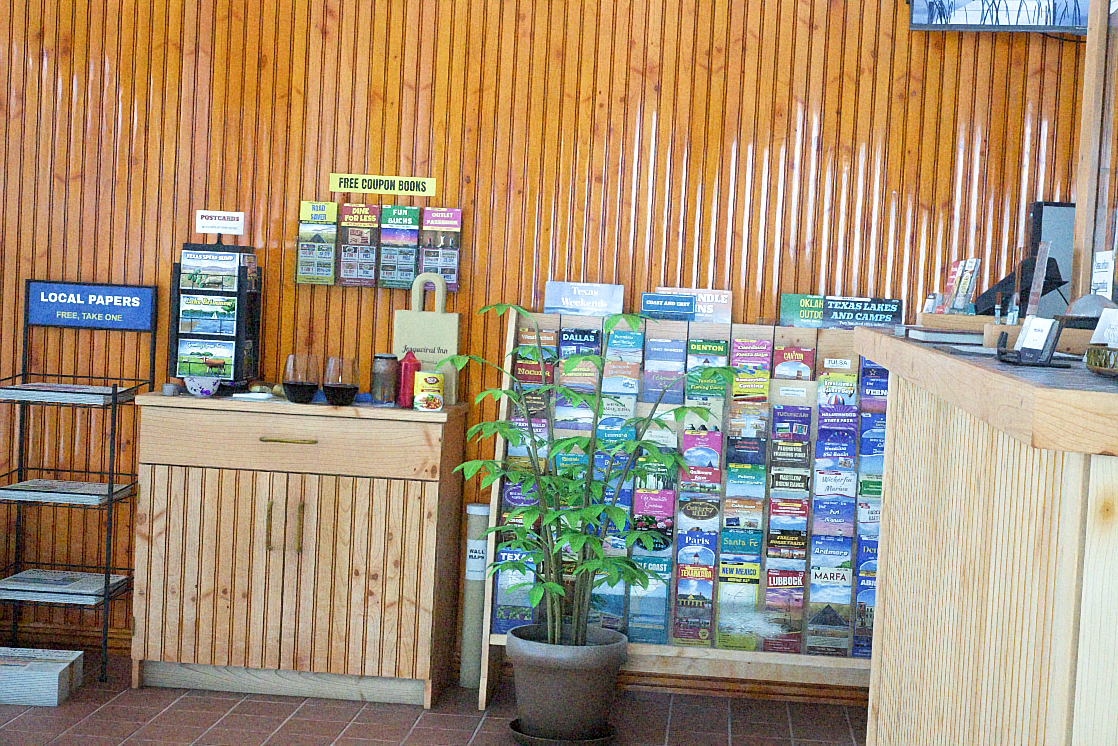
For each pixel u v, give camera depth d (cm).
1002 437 243.8
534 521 463.2
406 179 540.9
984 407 203.4
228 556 505.9
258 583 505.6
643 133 534.9
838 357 527.8
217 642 507.3
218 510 505.6
